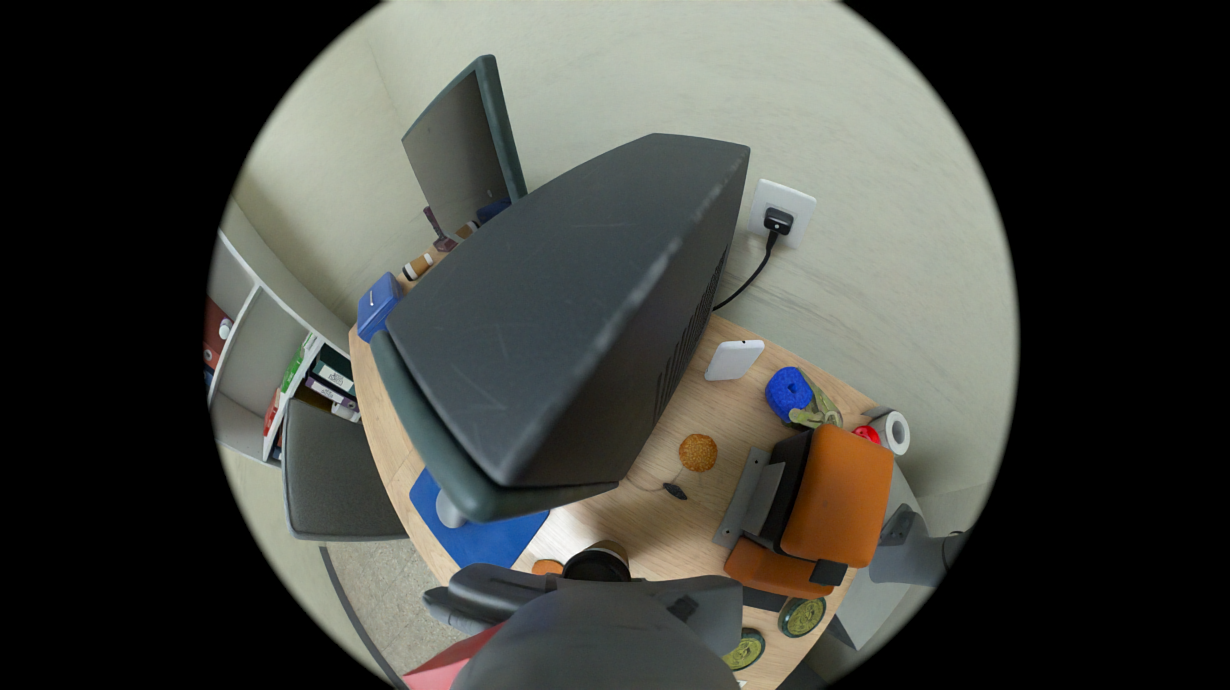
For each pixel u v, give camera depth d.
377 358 0.068
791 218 0.233
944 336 0.137
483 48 0.211
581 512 0.265
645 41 0.153
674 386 0.291
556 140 0.367
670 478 0.276
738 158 0.129
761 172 0.229
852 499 0.122
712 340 0.378
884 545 0.184
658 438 0.308
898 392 0.256
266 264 0.244
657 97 0.220
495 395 0.053
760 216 0.270
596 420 0.075
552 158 0.411
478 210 0.295
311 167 0.306
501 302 0.071
